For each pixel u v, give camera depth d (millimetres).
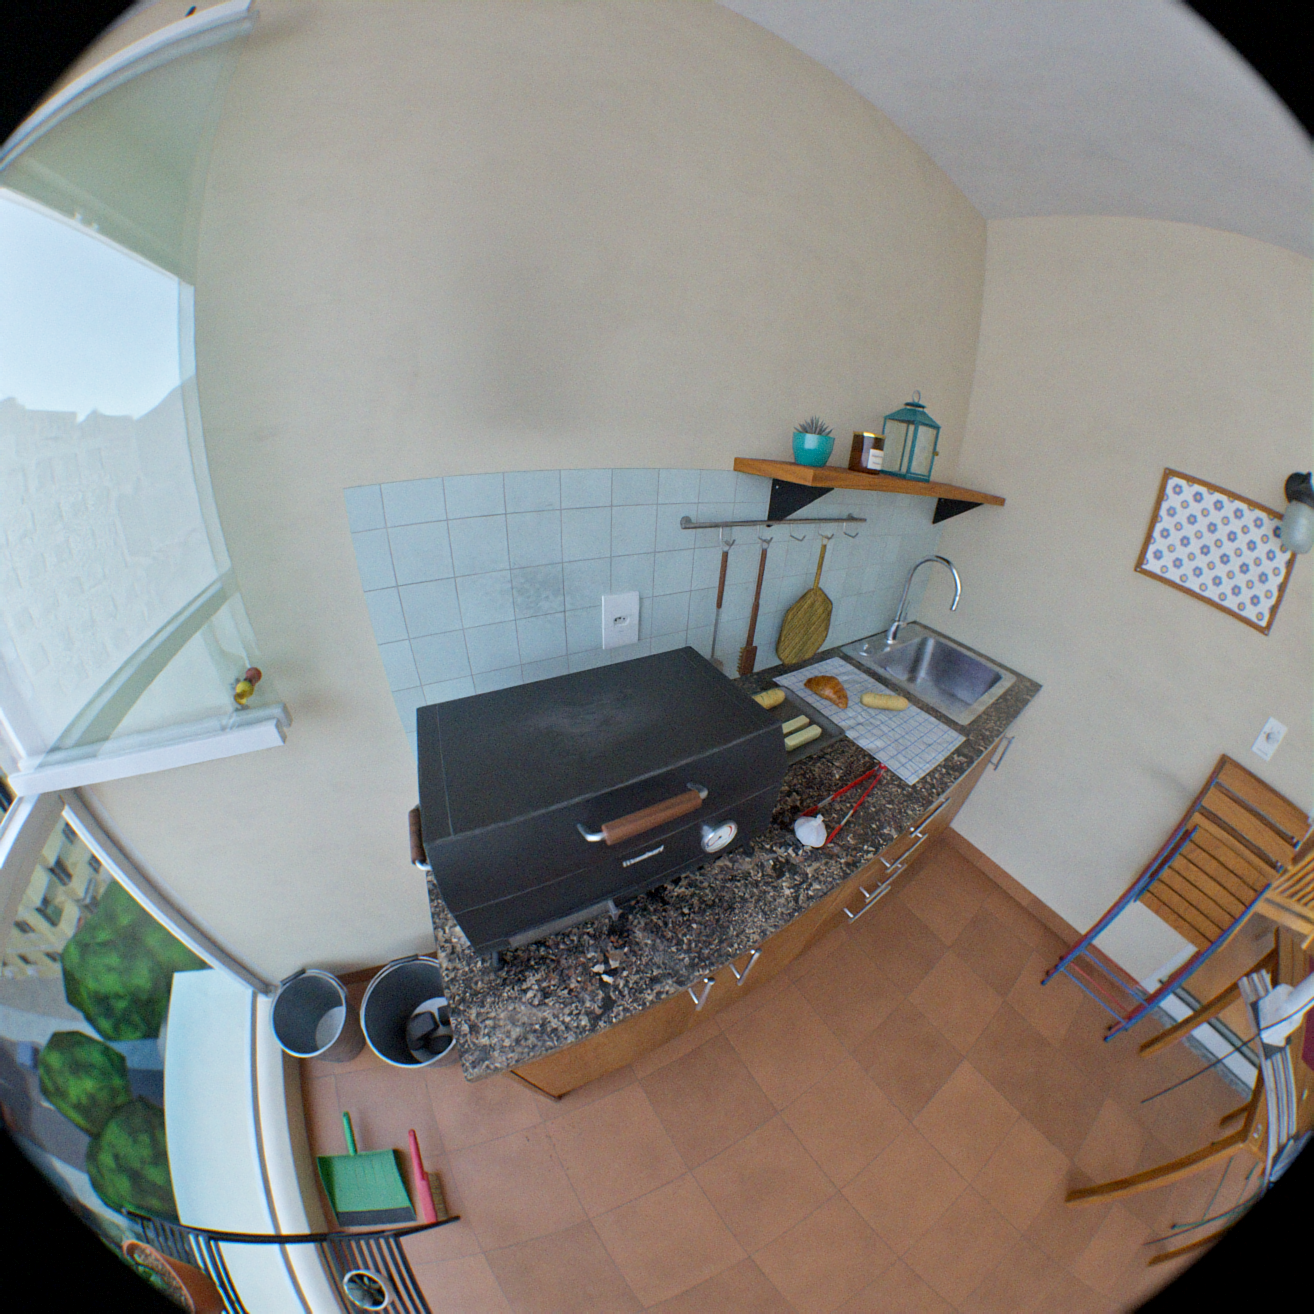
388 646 648
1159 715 810
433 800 387
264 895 682
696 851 529
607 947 498
